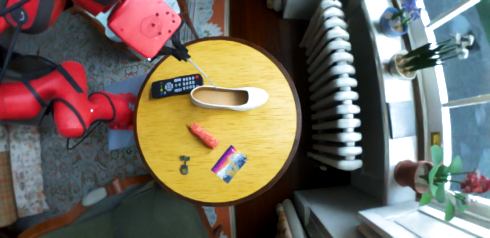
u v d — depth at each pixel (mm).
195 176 588
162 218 730
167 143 593
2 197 646
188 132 596
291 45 1232
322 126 899
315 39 903
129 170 1171
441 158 412
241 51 616
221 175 589
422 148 568
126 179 630
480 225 279
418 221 410
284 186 1175
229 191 587
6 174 730
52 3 134
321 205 879
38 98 309
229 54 614
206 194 585
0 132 713
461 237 265
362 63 987
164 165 588
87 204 524
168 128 596
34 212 959
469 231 268
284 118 604
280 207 1090
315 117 1006
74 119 386
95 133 1186
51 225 427
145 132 593
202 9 1244
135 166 1173
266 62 615
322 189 1144
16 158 891
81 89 410
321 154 1043
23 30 127
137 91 752
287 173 1180
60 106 360
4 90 227
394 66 542
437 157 416
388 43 618
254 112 604
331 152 796
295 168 1182
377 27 622
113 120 623
